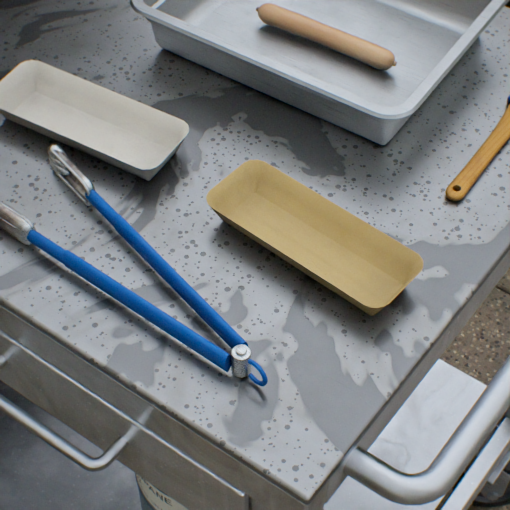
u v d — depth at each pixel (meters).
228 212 1.037
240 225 1.029
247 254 1.008
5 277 0.989
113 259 1.003
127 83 1.156
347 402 0.907
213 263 1.001
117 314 0.963
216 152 1.092
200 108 1.132
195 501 0.993
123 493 1.576
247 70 1.123
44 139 1.102
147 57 1.183
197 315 0.963
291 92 1.109
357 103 1.041
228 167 1.079
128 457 1.026
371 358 0.935
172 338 0.947
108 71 1.168
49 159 1.062
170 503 1.351
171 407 0.903
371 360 0.934
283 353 0.938
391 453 1.620
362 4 1.243
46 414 1.659
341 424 0.893
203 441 0.907
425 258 1.006
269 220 1.033
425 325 0.958
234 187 1.038
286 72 1.069
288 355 0.936
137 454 1.007
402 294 0.979
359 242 1.002
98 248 1.011
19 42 1.198
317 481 0.860
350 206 1.047
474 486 1.591
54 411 1.068
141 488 1.407
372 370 0.927
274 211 1.041
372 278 0.989
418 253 1.010
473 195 1.057
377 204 1.048
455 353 2.050
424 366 0.976
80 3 1.242
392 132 1.078
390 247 0.984
